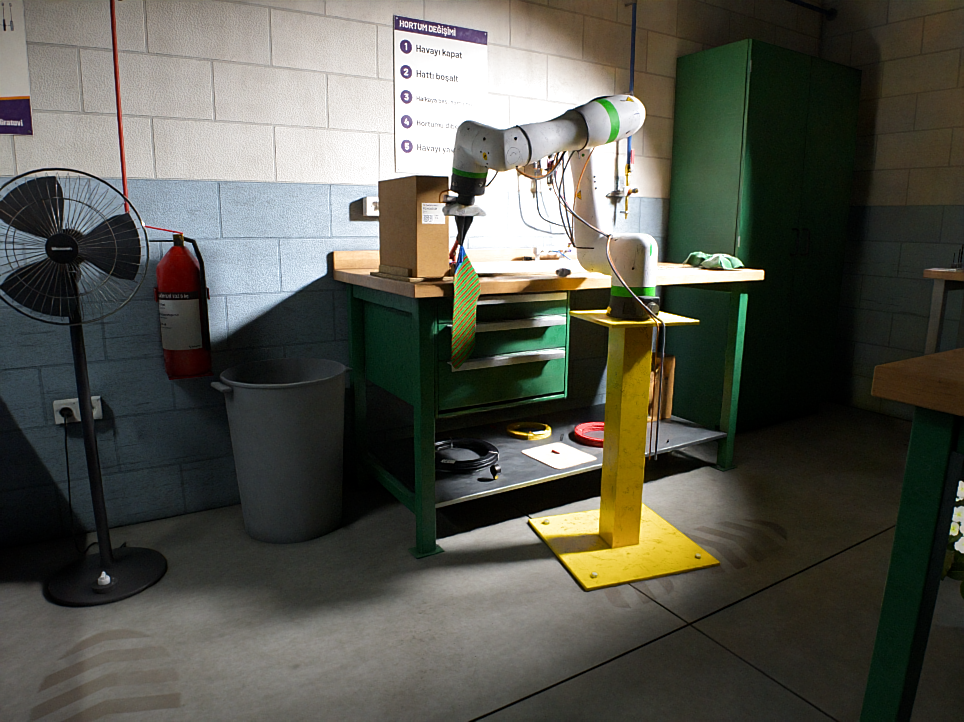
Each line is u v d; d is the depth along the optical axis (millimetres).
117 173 2003
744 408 3185
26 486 2021
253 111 2181
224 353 2278
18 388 1963
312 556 2022
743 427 3292
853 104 3231
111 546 2052
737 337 2656
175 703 1367
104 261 1675
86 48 1894
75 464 2087
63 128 1903
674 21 3082
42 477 2041
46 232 1579
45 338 1979
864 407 3707
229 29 2092
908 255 3407
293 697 1400
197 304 2059
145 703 1363
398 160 2481
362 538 2146
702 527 2235
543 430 2772
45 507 2060
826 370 3523
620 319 1886
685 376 3296
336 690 1426
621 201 3107
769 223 3032
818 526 2235
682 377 3315
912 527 787
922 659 825
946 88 3144
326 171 2350
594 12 2831
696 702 1391
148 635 1601
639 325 1816
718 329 3085
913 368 753
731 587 1853
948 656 1518
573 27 2788
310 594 1809
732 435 2758
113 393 2111
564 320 2123
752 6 3346
